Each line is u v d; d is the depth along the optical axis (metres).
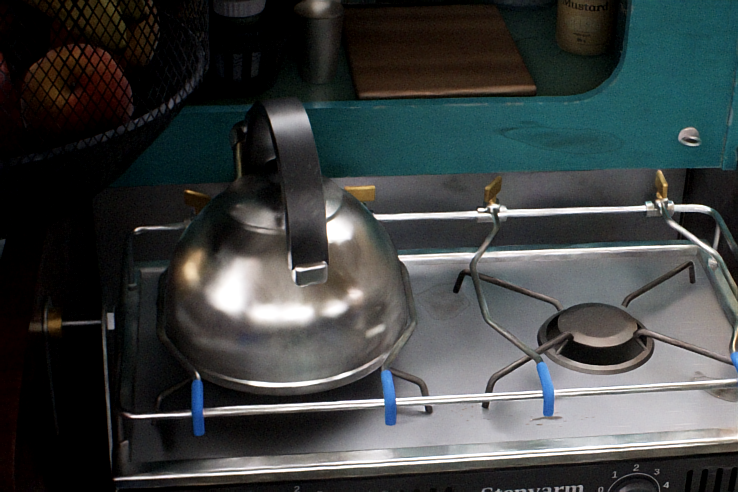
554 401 0.979
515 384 1.066
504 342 1.107
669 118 1.257
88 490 1.199
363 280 0.986
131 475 0.930
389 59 1.260
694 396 1.075
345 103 1.189
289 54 1.280
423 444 1.000
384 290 1.003
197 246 0.976
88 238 1.297
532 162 1.252
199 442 0.976
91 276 1.312
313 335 0.968
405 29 1.315
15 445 0.809
